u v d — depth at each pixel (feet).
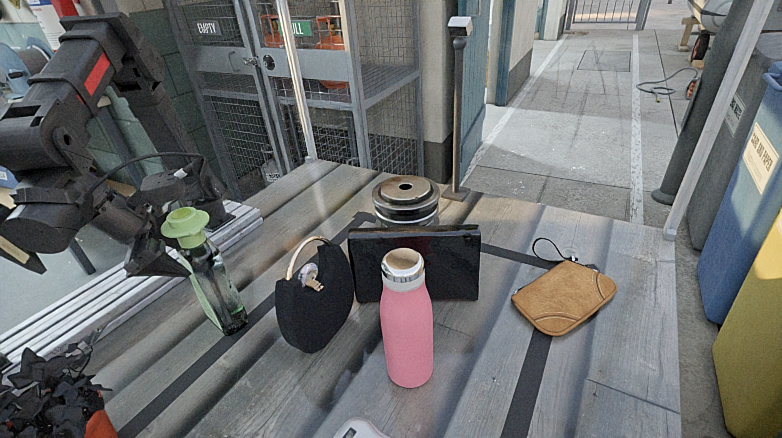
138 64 2.008
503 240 2.771
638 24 21.078
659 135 9.804
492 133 10.608
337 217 3.164
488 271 2.513
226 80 7.178
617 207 7.282
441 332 2.132
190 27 7.517
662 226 6.715
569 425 1.675
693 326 4.960
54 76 1.569
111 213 1.681
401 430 1.705
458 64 2.706
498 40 11.538
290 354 2.077
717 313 4.785
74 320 2.209
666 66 14.972
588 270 2.386
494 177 8.556
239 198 8.018
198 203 2.810
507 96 12.318
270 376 1.973
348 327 2.204
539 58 17.390
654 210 7.124
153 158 6.724
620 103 11.912
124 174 7.527
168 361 2.091
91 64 1.700
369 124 8.273
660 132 9.951
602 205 7.370
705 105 6.263
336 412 1.792
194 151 2.576
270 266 2.700
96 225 1.679
